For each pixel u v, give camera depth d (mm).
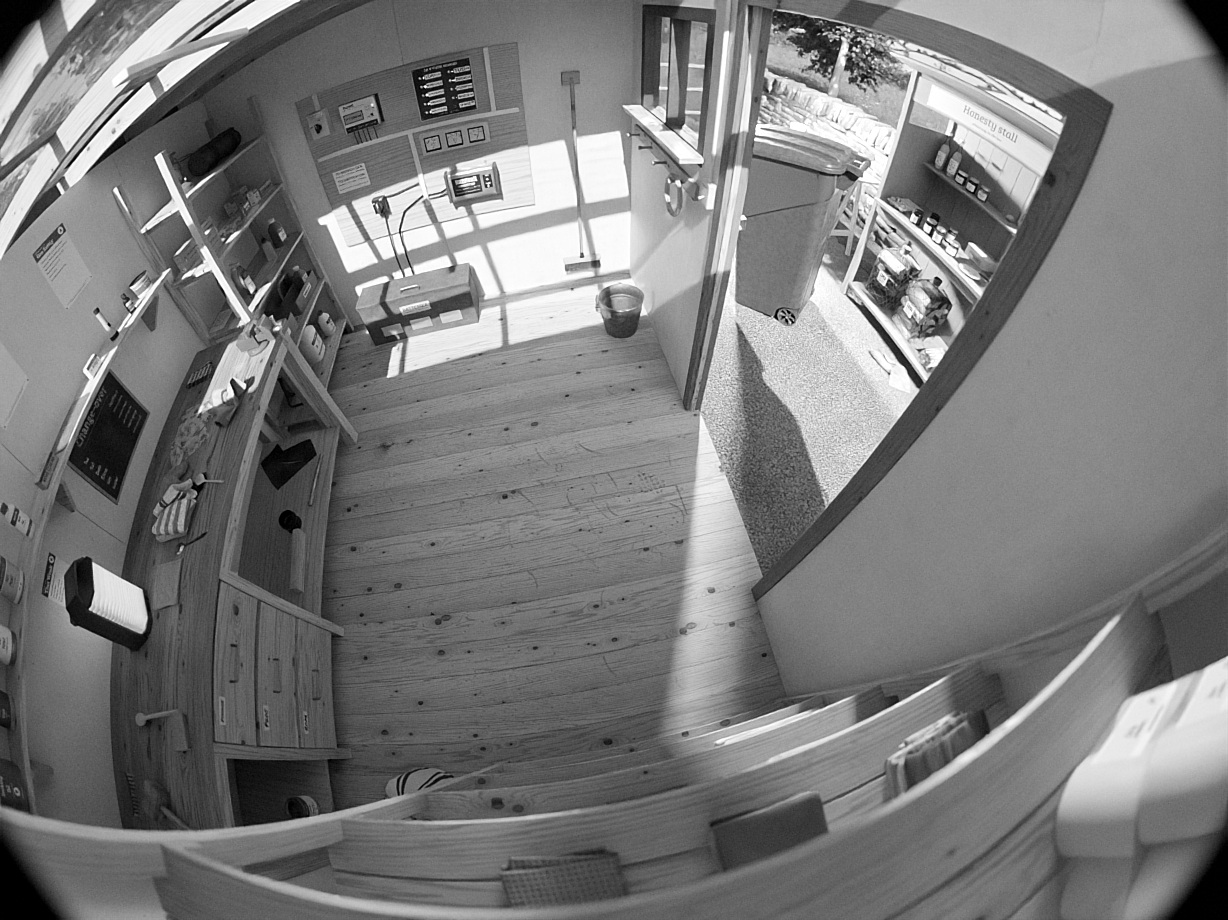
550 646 1720
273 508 1845
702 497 2100
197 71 804
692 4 1046
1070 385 397
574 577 1889
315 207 2056
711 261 1612
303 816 997
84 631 631
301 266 2341
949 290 2421
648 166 2084
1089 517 381
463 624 1763
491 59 1659
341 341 2789
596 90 1949
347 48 1355
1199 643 150
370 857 402
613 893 381
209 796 583
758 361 2607
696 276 1823
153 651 775
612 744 1497
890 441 846
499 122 1984
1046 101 259
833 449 2250
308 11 863
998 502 570
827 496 2094
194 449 1191
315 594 1619
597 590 1856
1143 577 274
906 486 820
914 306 2432
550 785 762
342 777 1335
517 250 2754
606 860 407
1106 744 158
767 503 2080
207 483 1114
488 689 1612
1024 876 127
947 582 709
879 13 444
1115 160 203
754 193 2173
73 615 527
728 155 1232
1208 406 166
